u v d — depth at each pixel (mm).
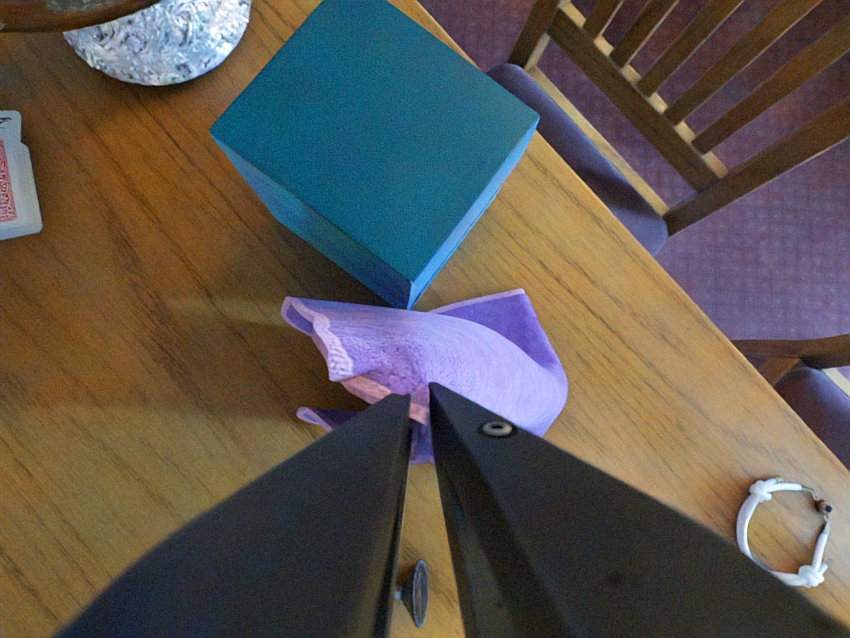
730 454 348
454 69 227
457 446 70
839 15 1266
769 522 345
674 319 355
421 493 326
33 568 301
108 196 329
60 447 310
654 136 627
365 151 219
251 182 261
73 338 318
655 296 355
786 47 1241
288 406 325
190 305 326
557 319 347
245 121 215
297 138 217
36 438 309
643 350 350
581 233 356
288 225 322
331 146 218
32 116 331
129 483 311
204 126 340
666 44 1213
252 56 349
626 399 345
